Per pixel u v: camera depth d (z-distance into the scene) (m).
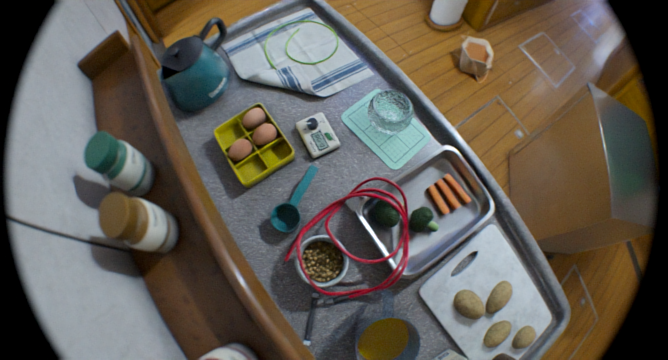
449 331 0.511
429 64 1.848
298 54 0.733
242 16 2.015
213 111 0.681
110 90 0.346
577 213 0.886
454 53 1.887
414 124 0.665
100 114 0.332
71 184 0.214
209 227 0.251
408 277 0.518
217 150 0.647
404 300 0.546
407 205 0.579
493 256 0.558
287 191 0.617
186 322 0.251
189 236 0.281
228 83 0.693
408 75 1.813
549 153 1.168
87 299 0.158
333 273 0.541
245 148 0.603
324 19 0.779
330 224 0.596
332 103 0.684
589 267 1.381
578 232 0.909
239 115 0.642
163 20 2.067
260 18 0.762
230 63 0.729
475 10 1.845
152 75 0.332
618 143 0.755
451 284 0.543
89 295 0.164
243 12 2.032
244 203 0.609
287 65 0.721
